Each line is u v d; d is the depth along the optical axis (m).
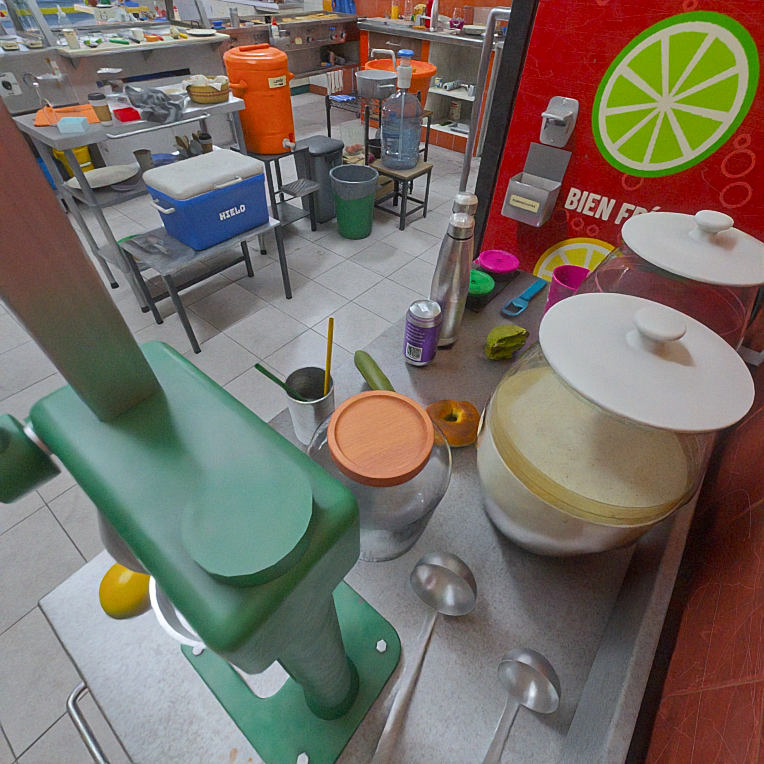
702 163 0.765
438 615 0.490
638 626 0.407
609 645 0.446
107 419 0.150
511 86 0.896
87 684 0.434
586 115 0.837
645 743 0.381
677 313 0.418
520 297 0.936
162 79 3.004
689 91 0.722
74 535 1.371
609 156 0.851
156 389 0.161
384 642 0.453
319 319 2.207
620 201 0.884
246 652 0.115
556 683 0.403
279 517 0.118
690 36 0.685
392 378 0.759
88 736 0.451
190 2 6.114
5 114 0.092
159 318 2.116
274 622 0.120
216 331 2.111
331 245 2.759
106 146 2.904
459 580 0.501
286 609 0.123
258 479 0.126
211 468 0.139
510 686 0.441
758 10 0.625
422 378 0.761
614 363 0.355
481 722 0.423
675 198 0.820
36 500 1.451
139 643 0.461
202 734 0.410
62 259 0.115
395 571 0.523
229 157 1.823
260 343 2.059
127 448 0.143
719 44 0.669
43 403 0.156
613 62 0.765
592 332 0.383
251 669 0.130
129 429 0.149
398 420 0.447
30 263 0.109
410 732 0.416
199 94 1.919
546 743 0.414
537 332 0.866
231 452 0.143
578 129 0.859
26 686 1.092
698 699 0.349
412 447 0.423
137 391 0.155
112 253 2.154
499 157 1.000
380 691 0.427
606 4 0.728
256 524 0.116
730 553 0.432
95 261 2.528
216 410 0.156
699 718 0.334
